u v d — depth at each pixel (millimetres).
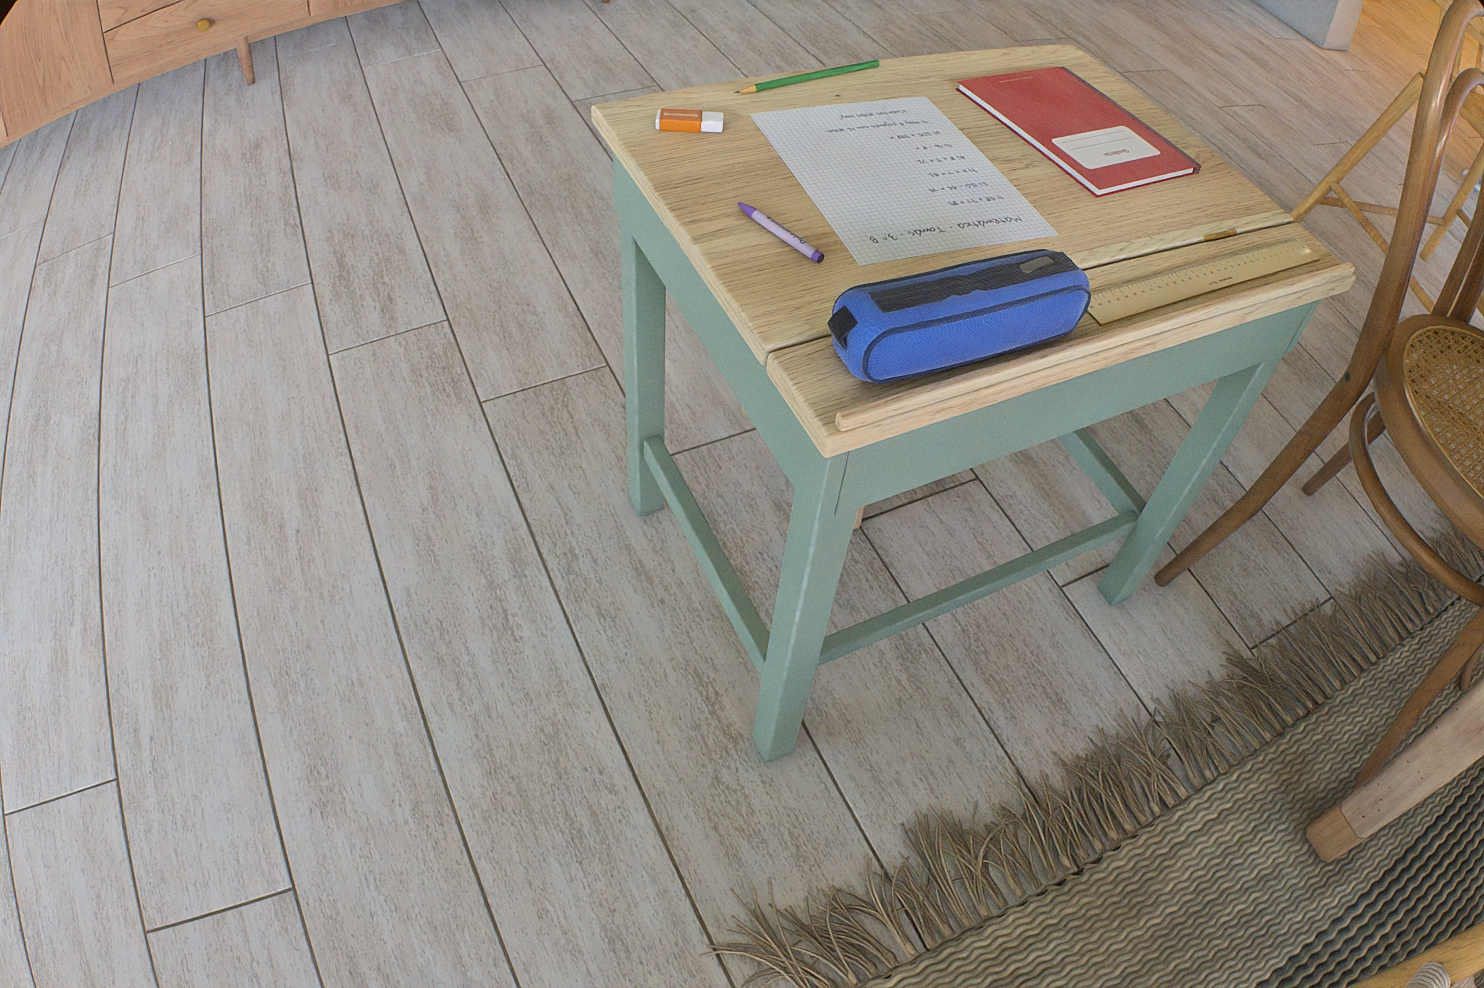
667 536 1267
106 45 1660
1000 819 1047
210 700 1066
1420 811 1051
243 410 1358
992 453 749
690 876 993
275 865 953
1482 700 736
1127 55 2373
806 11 2332
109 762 997
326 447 1323
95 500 1235
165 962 860
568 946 935
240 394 1378
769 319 672
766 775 1071
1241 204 838
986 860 1015
